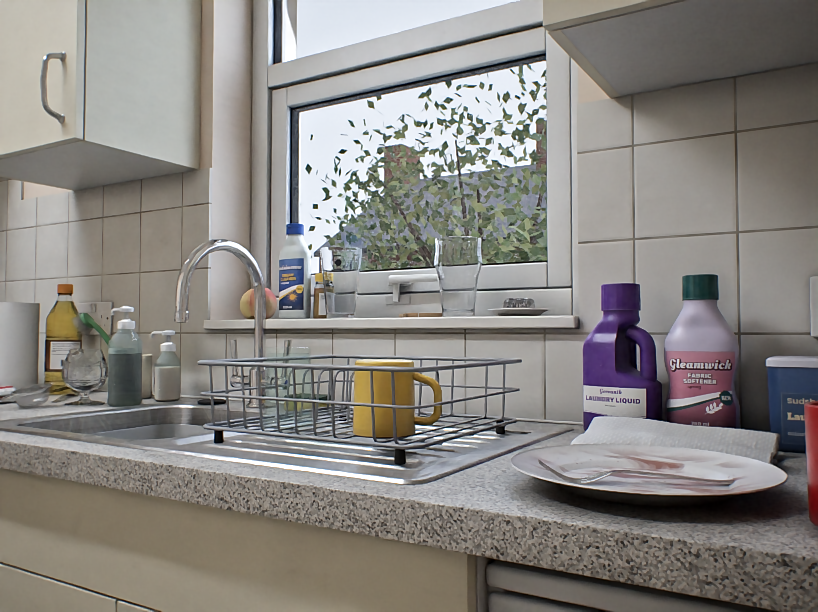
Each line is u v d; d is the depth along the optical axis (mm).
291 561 745
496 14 1420
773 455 787
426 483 714
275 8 1766
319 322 1442
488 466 805
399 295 1511
